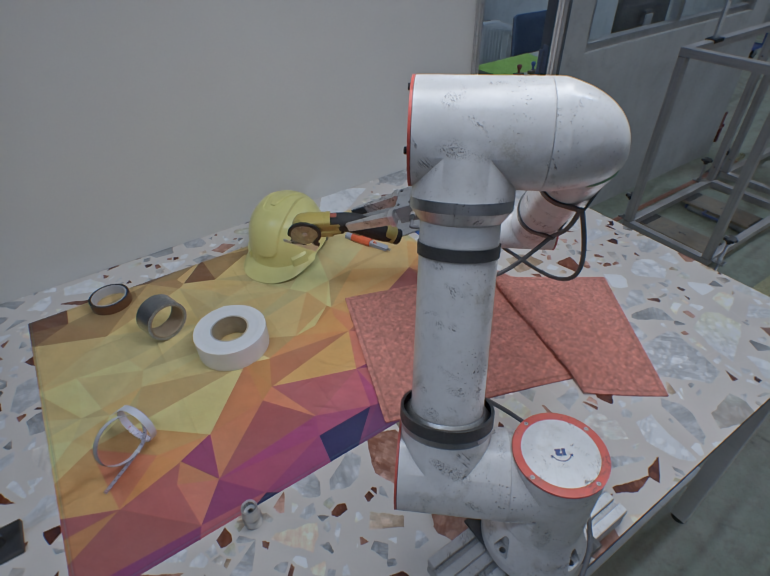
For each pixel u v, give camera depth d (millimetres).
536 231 783
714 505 1686
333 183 1642
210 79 1260
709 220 3067
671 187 3402
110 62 1122
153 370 1068
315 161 1559
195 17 1170
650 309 1178
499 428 651
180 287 1288
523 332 1122
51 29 1034
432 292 551
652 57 2756
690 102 3250
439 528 792
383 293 1241
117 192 1275
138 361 1089
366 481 858
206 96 1276
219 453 907
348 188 1686
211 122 1317
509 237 879
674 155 3511
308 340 1126
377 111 1593
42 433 952
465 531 748
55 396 1019
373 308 1199
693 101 3265
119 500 842
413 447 607
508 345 1092
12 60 1025
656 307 1183
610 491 832
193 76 1234
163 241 1413
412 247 1402
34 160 1137
